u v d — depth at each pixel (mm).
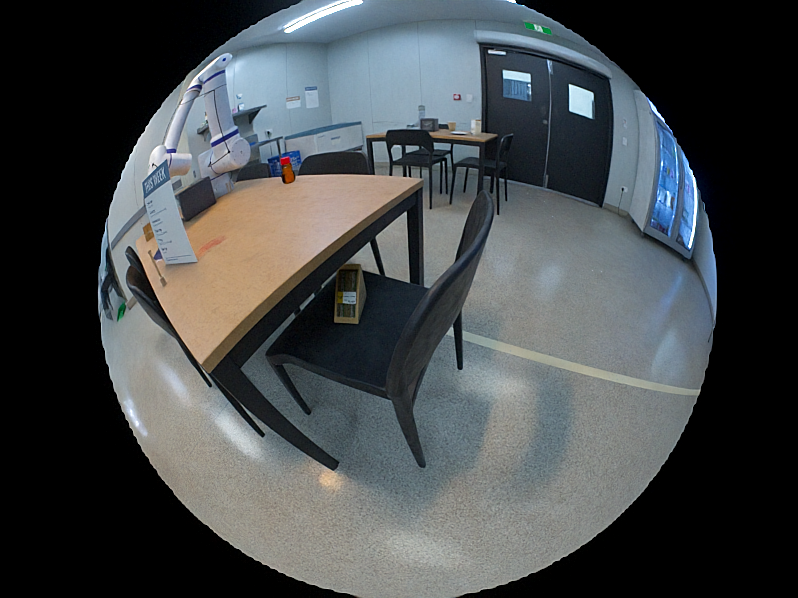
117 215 924
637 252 1828
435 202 2568
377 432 876
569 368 1016
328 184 825
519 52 1883
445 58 2368
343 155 1092
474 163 2203
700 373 588
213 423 823
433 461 777
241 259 468
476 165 2160
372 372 581
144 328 1262
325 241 492
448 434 858
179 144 1335
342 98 3363
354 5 1163
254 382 1030
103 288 996
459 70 2438
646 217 1893
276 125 2794
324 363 602
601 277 1532
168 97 689
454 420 902
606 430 728
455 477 721
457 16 1645
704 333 837
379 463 777
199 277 430
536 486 635
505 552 425
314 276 478
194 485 506
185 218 782
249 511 527
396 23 2060
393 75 2821
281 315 419
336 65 2923
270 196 808
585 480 583
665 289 1373
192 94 488
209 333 308
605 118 1920
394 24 2100
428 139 1998
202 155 829
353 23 1860
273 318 402
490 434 839
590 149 2369
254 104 2270
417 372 409
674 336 990
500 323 1275
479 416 904
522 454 753
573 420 815
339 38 2476
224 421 845
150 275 475
